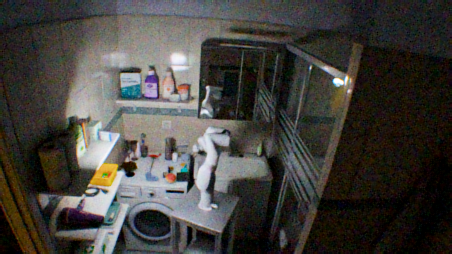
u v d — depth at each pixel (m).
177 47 2.191
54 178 1.084
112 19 1.939
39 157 1.107
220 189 2.315
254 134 2.597
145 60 2.222
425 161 1.325
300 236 1.628
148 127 2.504
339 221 1.477
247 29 2.156
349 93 1.146
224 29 2.147
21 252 2.208
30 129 1.032
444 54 1.414
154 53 2.201
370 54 1.048
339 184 1.349
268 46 2.019
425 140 1.262
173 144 2.599
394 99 1.146
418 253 1.525
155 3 2.027
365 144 1.248
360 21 2.161
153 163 2.376
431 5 1.493
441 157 1.230
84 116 1.589
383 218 1.500
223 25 2.132
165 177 2.197
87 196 1.520
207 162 1.781
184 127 2.524
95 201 1.495
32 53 1.004
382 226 1.534
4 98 0.849
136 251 2.446
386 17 1.978
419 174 1.364
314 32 2.187
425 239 1.483
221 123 2.526
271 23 2.142
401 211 1.441
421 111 1.182
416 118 1.198
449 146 1.292
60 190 1.113
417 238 1.439
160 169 2.301
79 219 1.279
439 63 1.075
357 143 1.241
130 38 2.131
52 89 1.194
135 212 2.154
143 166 2.318
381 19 2.047
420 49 1.610
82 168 1.284
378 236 1.575
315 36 2.203
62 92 1.295
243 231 2.568
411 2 1.678
